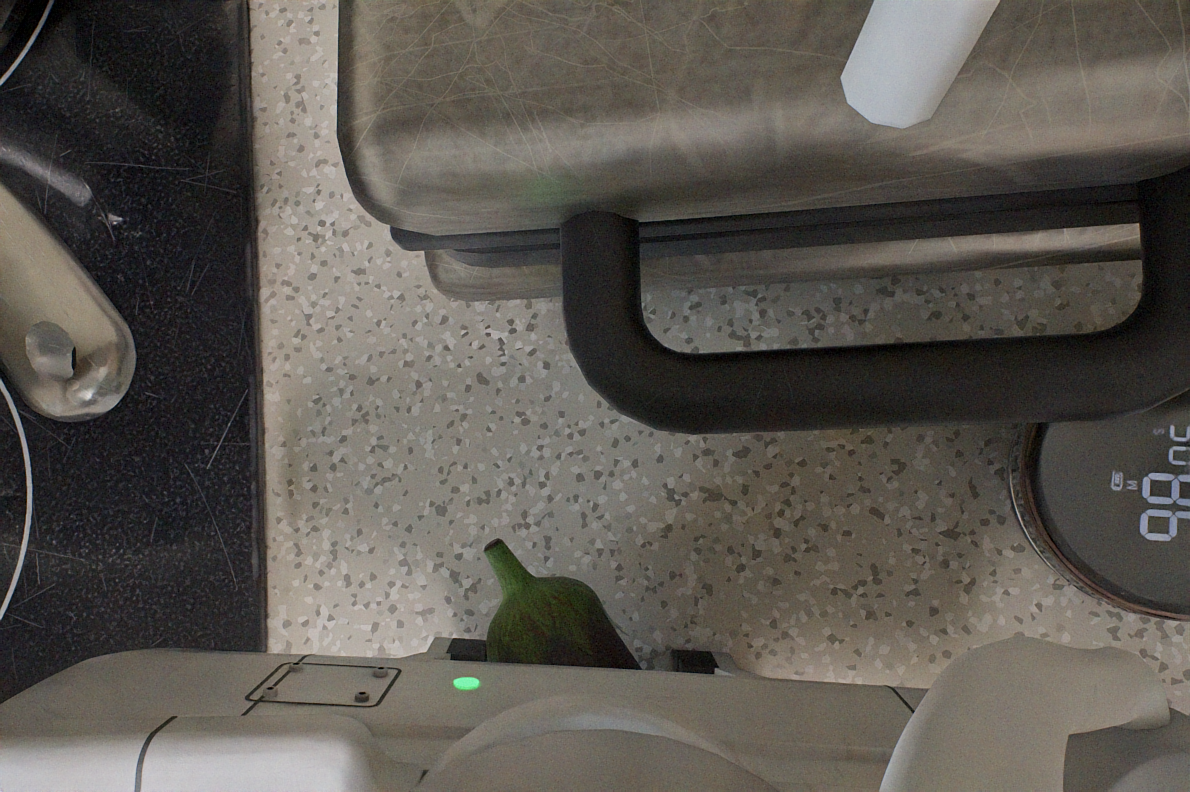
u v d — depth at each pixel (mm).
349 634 269
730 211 193
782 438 261
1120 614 241
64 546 280
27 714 136
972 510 251
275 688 167
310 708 162
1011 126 172
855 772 156
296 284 290
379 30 189
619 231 193
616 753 102
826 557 254
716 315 269
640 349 190
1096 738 101
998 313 258
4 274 189
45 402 179
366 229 289
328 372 284
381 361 282
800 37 175
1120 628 241
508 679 182
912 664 246
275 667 182
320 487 278
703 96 177
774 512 258
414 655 222
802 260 236
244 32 302
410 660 191
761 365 187
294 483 279
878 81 60
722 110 177
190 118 298
